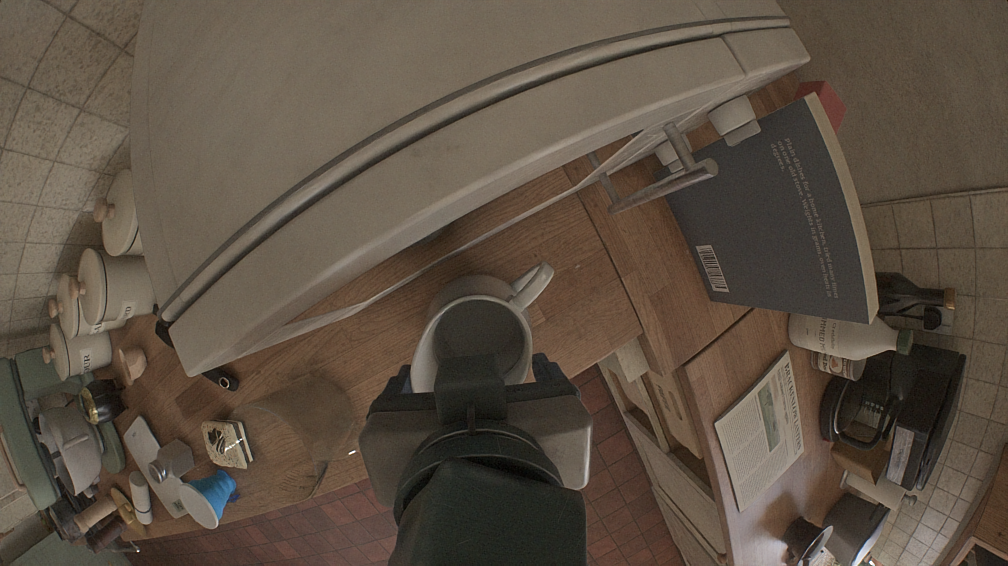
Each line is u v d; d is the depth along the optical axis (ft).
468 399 0.448
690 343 1.354
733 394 1.396
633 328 1.325
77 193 0.590
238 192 0.347
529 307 1.284
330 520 4.209
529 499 0.292
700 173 0.575
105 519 0.901
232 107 0.337
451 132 0.375
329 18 0.343
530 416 0.465
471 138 0.378
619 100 0.390
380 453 0.419
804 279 0.745
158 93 0.311
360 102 0.357
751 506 1.479
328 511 4.201
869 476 1.118
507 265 1.270
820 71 1.166
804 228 0.672
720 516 1.556
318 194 0.370
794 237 0.725
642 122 0.464
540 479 0.359
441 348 1.208
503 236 1.263
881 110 0.859
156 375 1.130
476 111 0.398
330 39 0.346
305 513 4.167
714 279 1.247
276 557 4.139
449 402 0.446
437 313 0.802
